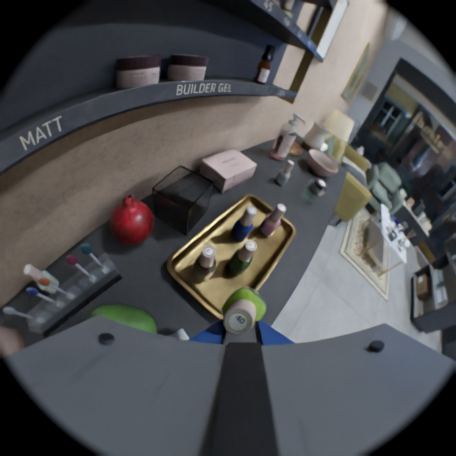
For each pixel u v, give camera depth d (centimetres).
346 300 127.2
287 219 40.8
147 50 12.4
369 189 207.7
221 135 41.1
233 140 47.0
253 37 20.1
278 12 10.9
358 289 137.2
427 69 79.5
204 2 10.1
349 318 116.7
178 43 14.2
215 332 9.5
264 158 54.8
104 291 21.4
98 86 11.6
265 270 30.3
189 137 33.3
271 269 29.7
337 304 123.2
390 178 200.0
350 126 97.3
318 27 18.5
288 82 43.3
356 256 162.1
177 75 15.0
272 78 34.4
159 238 29.9
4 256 10.2
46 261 18.7
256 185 45.1
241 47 21.0
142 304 22.6
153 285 24.9
